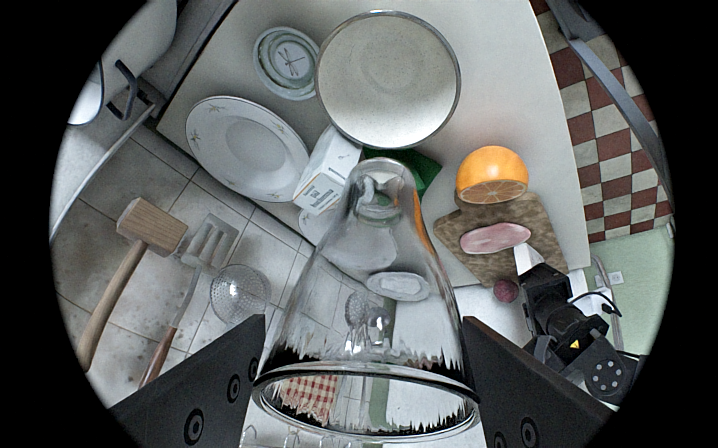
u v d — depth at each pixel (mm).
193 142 445
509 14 253
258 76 367
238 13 298
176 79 429
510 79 310
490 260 615
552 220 494
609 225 1618
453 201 505
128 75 248
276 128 396
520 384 60
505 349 69
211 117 398
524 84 310
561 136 354
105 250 392
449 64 272
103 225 396
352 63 325
